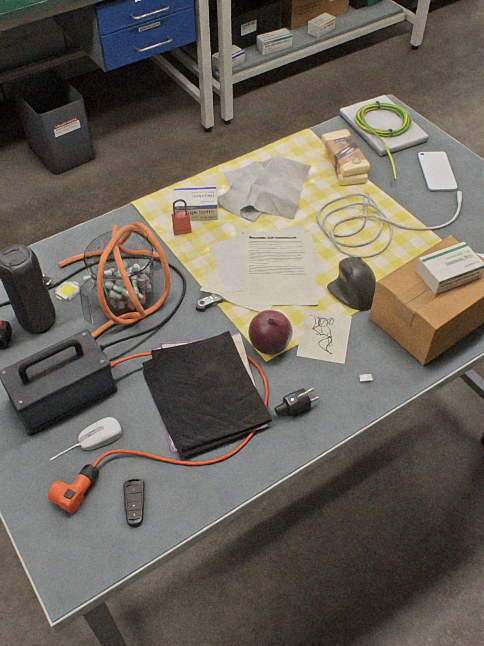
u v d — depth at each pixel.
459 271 1.221
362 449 2.035
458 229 1.499
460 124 3.052
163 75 3.319
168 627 1.724
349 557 1.832
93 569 1.037
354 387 1.241
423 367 1.268
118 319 1.303
